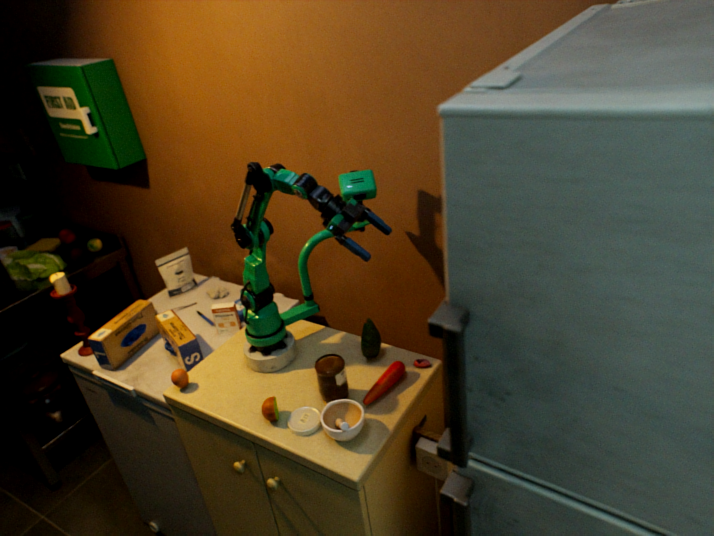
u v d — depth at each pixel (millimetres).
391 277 1710
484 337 716
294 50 1500
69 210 2640
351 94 1467
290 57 1518
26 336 3216
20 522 2351
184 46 1716
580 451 723
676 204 516
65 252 2504
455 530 880
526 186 584
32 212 2636
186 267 2037
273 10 1476
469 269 676
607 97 532
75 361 1779
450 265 689
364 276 1774
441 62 1292
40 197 2731
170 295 2040
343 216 1052
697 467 642
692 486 658
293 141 1659
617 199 541
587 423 694
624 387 640
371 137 1497
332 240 1774
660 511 701
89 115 1930
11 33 2176
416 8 1265
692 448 633
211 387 1450
